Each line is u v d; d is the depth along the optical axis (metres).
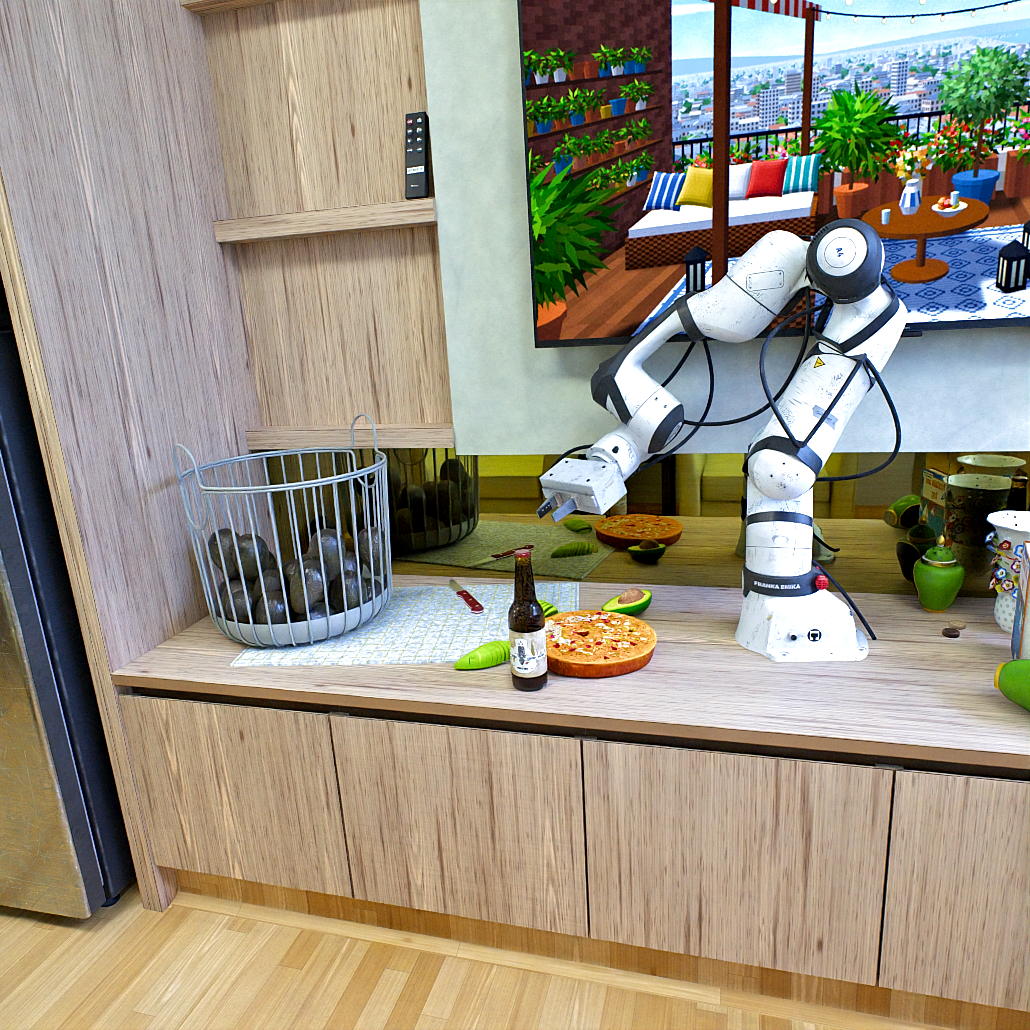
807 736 1.078
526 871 1.278
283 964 1.403
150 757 1.442
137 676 1.390
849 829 1.103
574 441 1.593
